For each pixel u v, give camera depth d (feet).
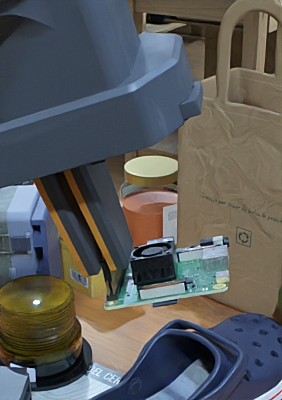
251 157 2.659
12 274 2.876
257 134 2.596
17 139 0.926
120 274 1.198
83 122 0.896
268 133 2.562
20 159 0.945
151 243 1.264
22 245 2.801
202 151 2.804
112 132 0.899
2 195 2.892
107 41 0.840
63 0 0.807
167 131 0.906
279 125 2.516
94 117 0.889
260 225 2.774
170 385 2.539
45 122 0.904
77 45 0.840
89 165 1.001
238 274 2.965
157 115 0.889
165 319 3.040
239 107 2.595
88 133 0.905
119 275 1.191
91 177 1.001
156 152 10.866
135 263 1.133
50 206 1.035
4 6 0.807
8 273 2.904
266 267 2.847
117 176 11.807
